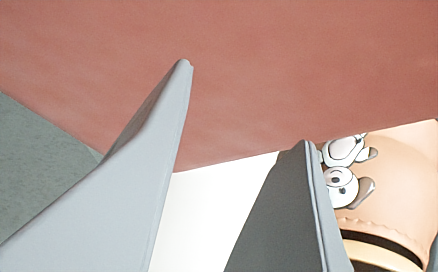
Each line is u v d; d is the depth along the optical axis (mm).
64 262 75
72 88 255
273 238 124
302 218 119
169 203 330
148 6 200
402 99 209
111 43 222
